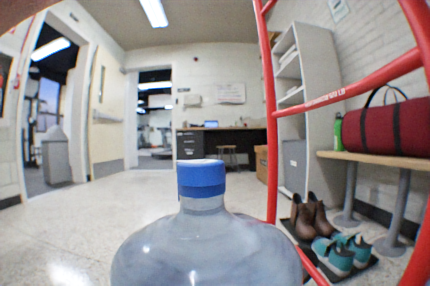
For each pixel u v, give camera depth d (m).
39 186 1.563
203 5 2.033
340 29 0.912
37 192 1.323
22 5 0.096
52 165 1.731
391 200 0.623
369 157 0.566
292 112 0.298
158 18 2.149
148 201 1.458
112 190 1.754
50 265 0.427
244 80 3.185
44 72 3.731
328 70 1.029
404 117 0.386
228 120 3.206
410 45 0.389
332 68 1.029
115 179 2.351
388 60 0.576
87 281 0.426
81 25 1.633
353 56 0.866
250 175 2.581
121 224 0.969
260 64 3.146
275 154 0.367
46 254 0.483
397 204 0.460
